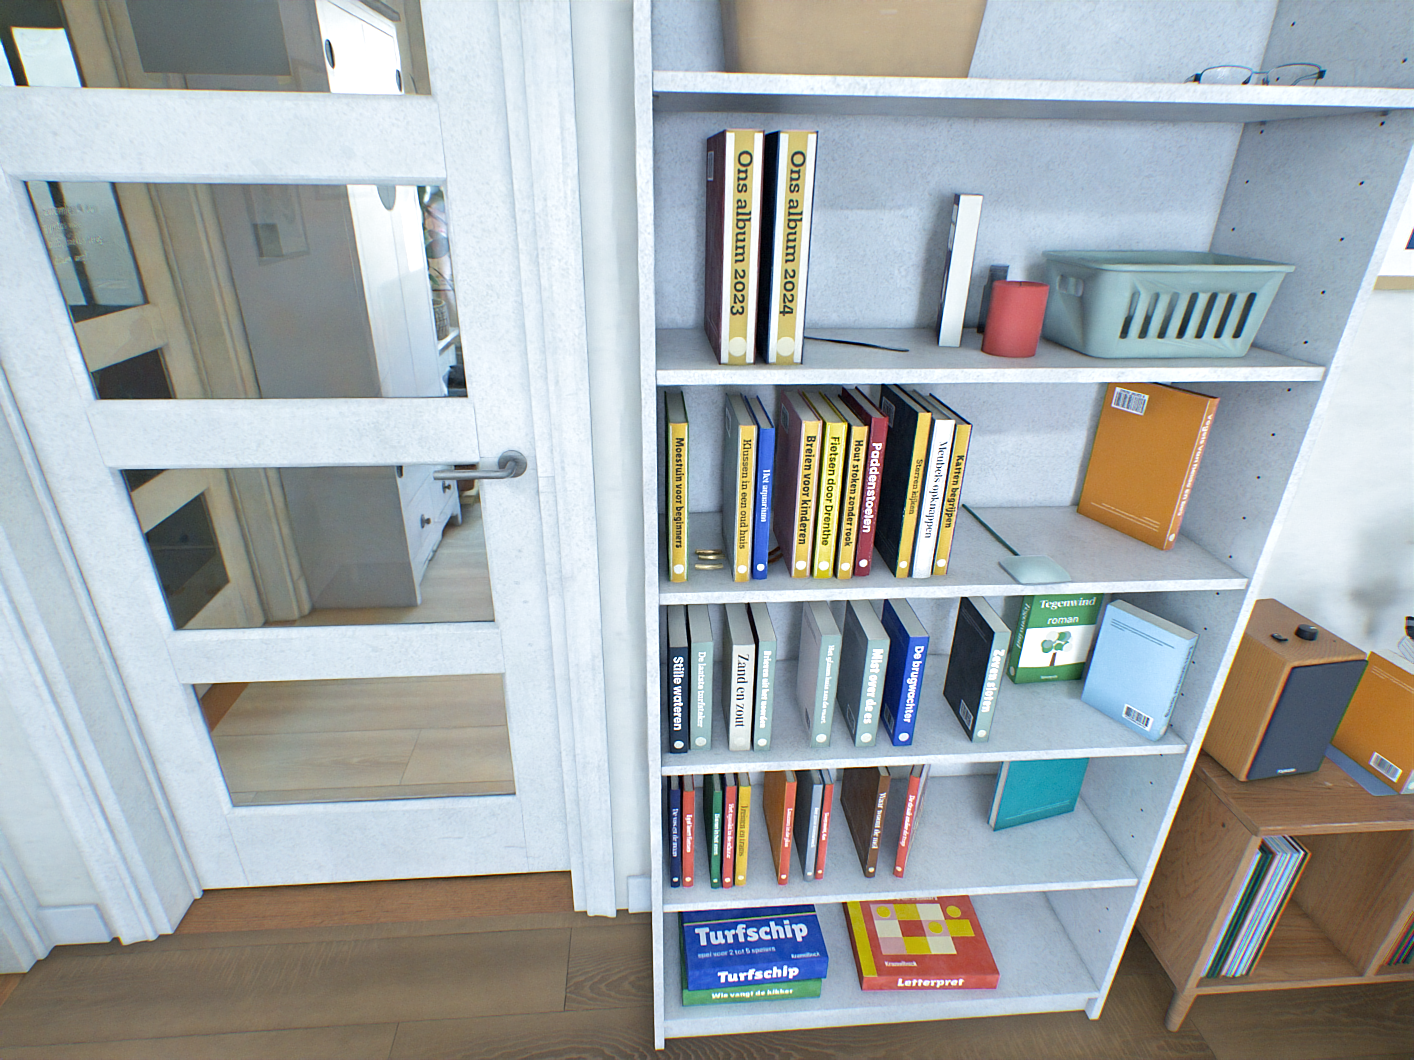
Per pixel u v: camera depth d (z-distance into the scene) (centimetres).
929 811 151.0
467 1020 151.9
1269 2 103.5
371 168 116.8
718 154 89.8
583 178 109.8
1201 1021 153.5
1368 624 155.7
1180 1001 147.9
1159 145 110.3
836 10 80.7
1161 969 163.5
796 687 132.8
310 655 152.9
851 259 113.9
